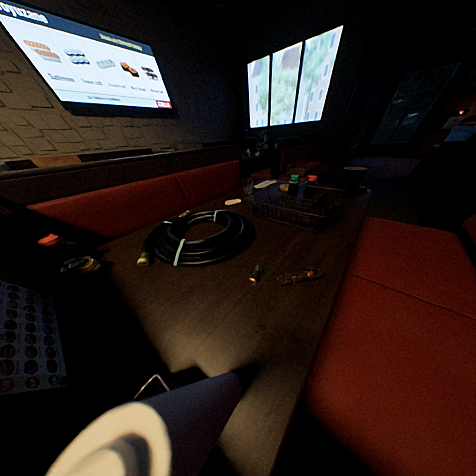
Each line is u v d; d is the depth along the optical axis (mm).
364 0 1689
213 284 388
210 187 1274
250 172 3808
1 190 553
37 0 1316
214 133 3184
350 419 330
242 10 2071
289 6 2012
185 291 376
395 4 1950
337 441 308
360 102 2807
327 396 362
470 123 3964
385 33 2154
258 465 171
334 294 343
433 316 493
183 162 1034
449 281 598
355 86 2147
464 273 625
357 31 1841
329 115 2497
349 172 692
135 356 267
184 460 56
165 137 2532
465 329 457
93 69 1627
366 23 1772
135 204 886
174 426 59
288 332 284
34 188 607
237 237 496
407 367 394
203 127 2953
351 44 1926
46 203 635
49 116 1598
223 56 2658
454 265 662
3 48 1293
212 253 446
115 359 265
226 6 1988
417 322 481
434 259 698
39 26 1317
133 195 858
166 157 938
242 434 190
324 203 645
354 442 305
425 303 532
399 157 4861
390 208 1927
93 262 426
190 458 59
